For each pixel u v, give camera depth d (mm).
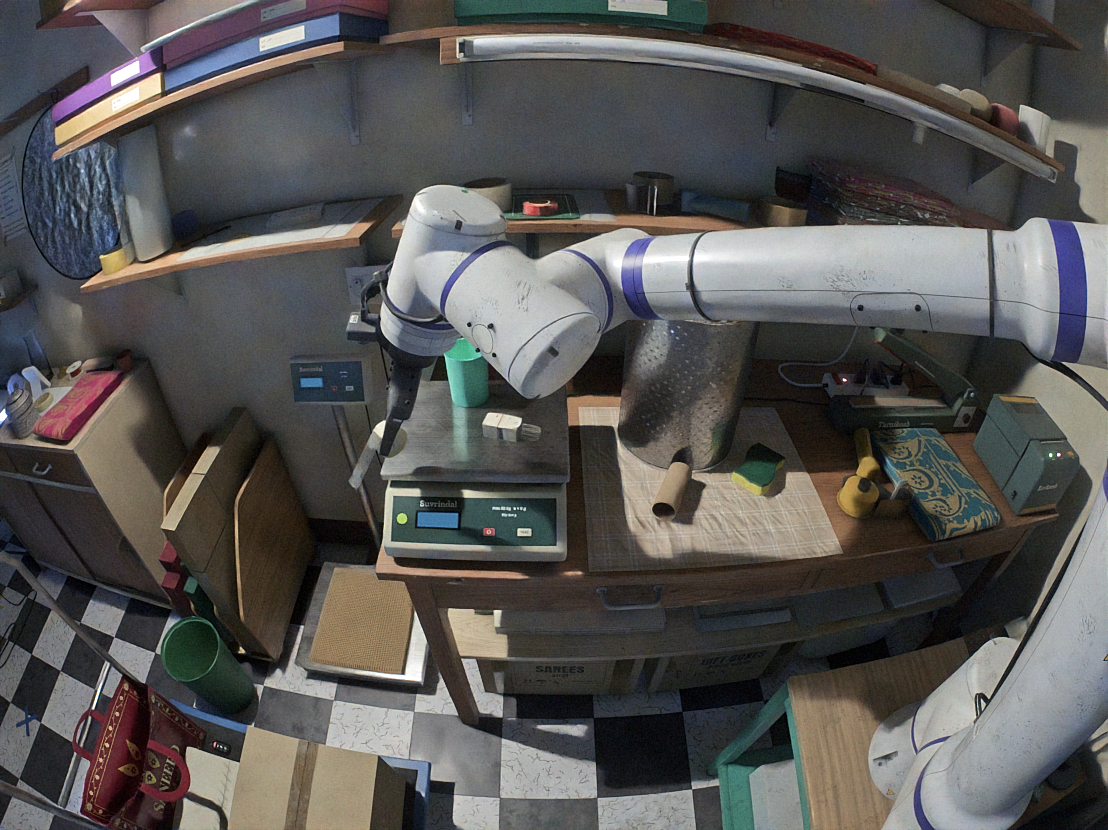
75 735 635
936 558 875
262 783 745
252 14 563
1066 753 185
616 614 1147
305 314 1232
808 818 566
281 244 830
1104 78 495
